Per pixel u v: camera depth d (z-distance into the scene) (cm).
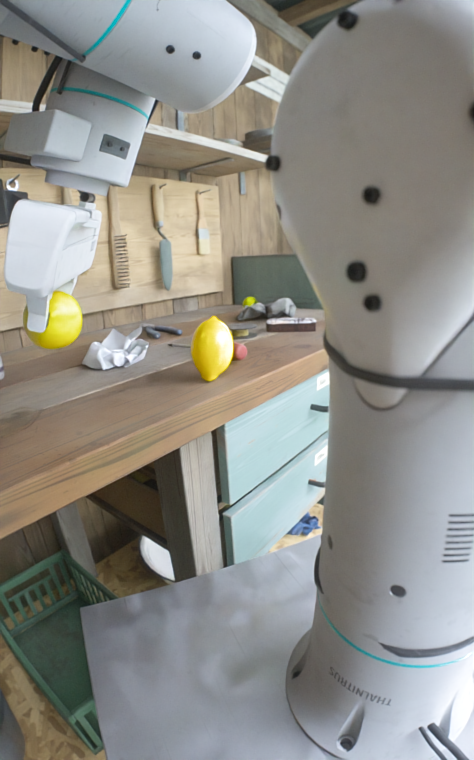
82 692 65.4
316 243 14.2
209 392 46.9
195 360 49.4
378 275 12.2
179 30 19.5
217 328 48.6
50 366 63.6
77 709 49.0
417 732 19.2
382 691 18.6
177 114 102.7
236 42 22.5
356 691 19.8
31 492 28.6
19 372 61.1
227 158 97.4
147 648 31.0
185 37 20.1
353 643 19.0
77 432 37.0
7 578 86.0
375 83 10.0
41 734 55.1
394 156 10.4
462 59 7.5
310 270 15.2
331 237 13.5
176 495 51.2
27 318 35.7
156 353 68.1
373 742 19.7
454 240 9.7
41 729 56.2
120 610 35.3
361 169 11.6
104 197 89.9
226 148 90.5
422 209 10.2
